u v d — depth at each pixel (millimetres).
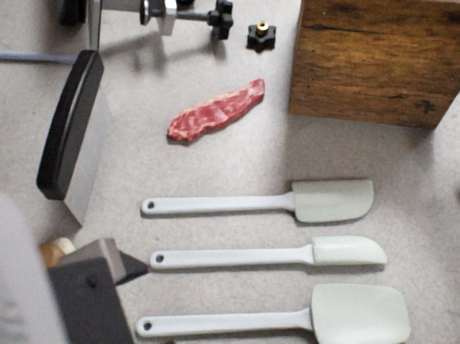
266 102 578
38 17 673
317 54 473
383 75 484
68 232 495
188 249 480
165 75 607
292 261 461
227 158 537
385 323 423
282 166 529
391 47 450
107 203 511
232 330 429
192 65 614
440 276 457
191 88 594
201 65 614
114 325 200
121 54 629
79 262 199
